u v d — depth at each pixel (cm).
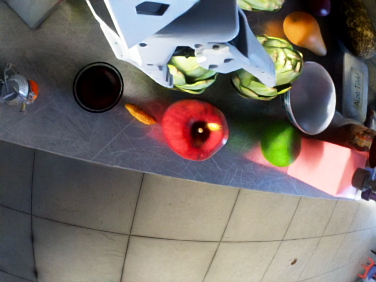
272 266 172.8
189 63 20.5
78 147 29.9
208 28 9.1
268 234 160.5
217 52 10.4
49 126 28.1
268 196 151.5
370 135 33.5
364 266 257.2
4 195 101.1
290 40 33.7
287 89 25.2
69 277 122.2
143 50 10.4
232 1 9.5
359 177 27.6
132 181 122.1
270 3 24.5
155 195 127.4
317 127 35.4
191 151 26.4
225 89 34.3
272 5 24.7
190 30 9.1
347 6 33.2
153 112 32.0
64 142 29.2
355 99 38.7
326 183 31.7
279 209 157.9
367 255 265.6
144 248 132.6
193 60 20.0
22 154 101.3
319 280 215.5
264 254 165.0
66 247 118.1
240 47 11.7
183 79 22.1
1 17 21.7
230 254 153.6
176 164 34.5
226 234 147.9
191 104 25.5
